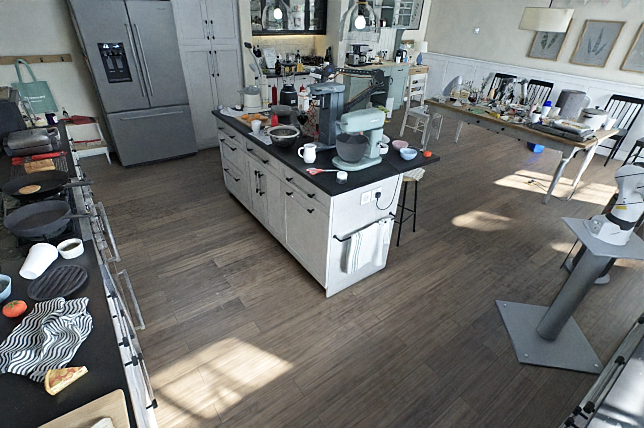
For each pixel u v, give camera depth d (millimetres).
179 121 4097
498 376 1956
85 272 1246
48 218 1503
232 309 2299
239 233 3043
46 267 1257
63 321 1006
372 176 2073
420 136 5491
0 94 2266
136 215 3225
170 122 4040
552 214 3541
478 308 2393
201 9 3804
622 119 4711
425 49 6721
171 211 3308
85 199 1838
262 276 2584
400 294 2479
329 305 2363
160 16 3487
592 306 2451
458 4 6180
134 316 2218
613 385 966
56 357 965
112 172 3973
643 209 1607
